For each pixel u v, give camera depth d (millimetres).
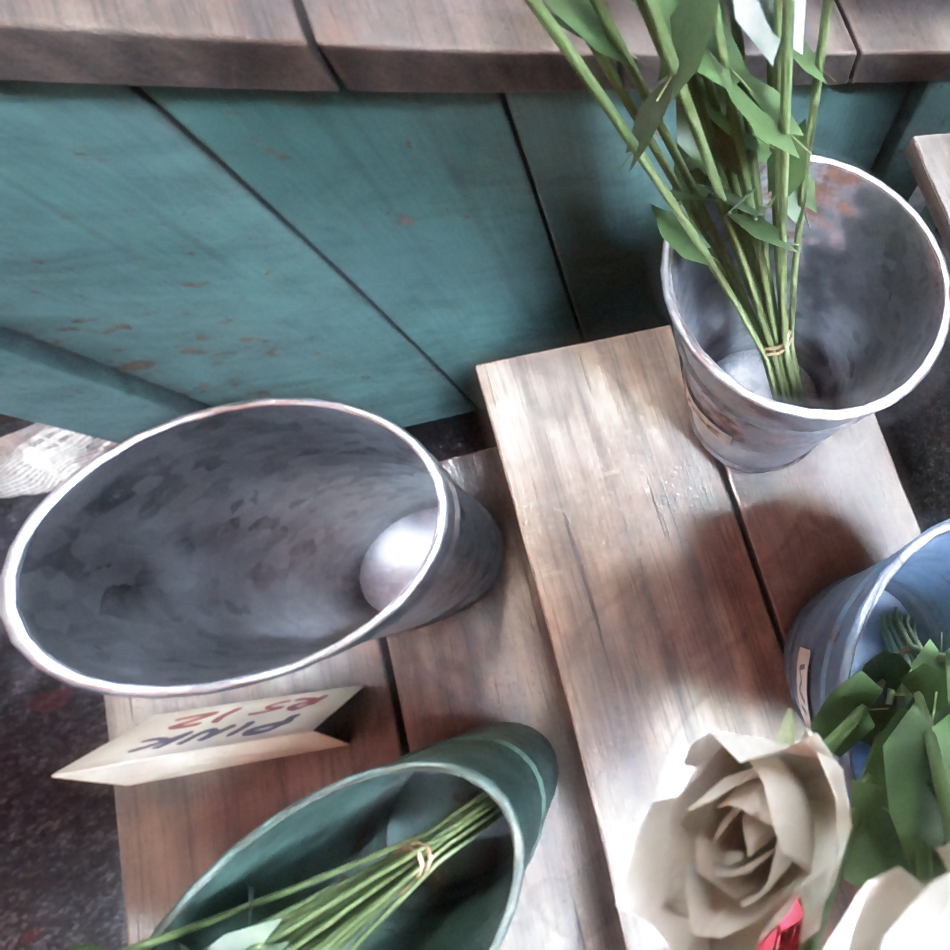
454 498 438
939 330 345
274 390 619
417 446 408
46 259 405
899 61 480
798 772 108
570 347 515
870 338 456
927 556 401
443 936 473
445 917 500
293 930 379
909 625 488
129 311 464
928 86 532
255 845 366
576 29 195
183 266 441
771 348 404
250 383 594
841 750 200
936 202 418
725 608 498
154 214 397
